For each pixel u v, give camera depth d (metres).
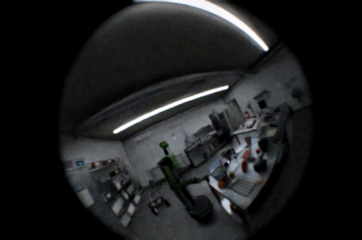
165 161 0.994
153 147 3.678
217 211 0.898
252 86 3.041
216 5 0.300
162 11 0.318
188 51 1.034
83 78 0.420
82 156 0.897
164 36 0.638
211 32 0.745
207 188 1.696
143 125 3.266
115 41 0.387
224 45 1.076
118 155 2.569
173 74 1.456
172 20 0.458
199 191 1.716
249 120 2.365
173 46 0.842
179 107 3.564
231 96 4.578
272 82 2.032
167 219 1.034
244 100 3.848
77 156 0.748
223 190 0.601
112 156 2.155
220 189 0.637
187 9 0.353
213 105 5.092
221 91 4.277
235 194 0.474
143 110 2.162
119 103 1.034
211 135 3.895
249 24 0.532
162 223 0.928
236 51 1.317
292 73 1.062
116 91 1.018
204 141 3.526
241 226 0.417
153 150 3.643
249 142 1.144
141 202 1.885
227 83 3.388
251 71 2.539
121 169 1.998
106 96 0.942
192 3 0.265
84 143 1.101
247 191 0.420
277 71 1.601
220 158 2.954
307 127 0.668
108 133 1.986
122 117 1.804
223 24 0.601
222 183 0.664
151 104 2.116
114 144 2.625
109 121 1.552
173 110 3.539
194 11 0.388
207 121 4.686
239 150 1.146
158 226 0.846
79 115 0.713
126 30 0.352
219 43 1.006
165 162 0.983
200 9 0.365
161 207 1.496
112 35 0.309
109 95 0.975
